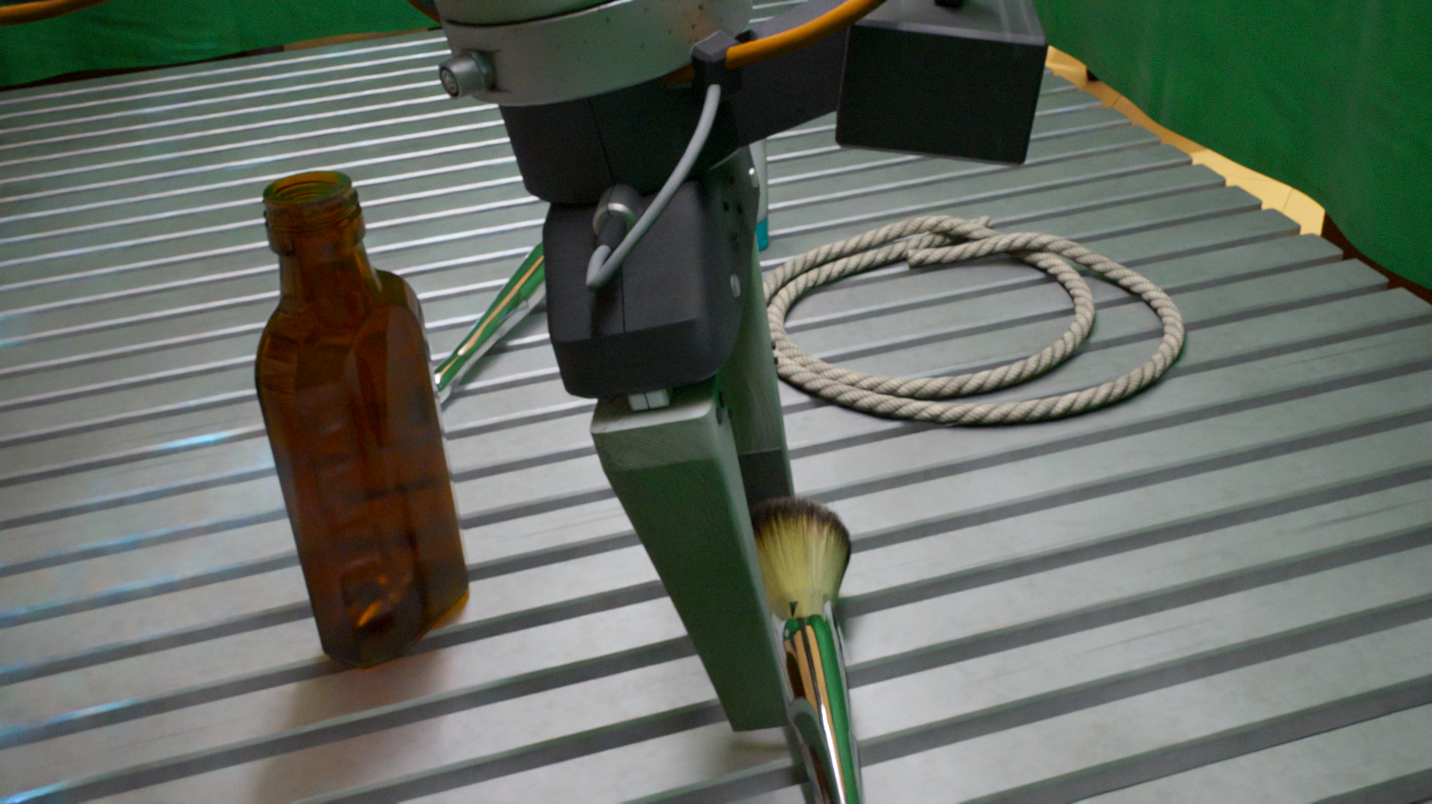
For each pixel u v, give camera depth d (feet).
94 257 2.594
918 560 1.707
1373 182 2.252
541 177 1.238
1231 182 8.753
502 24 1.139
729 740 1.476
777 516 1.573
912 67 1.132
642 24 1.128
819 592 1.529
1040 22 1.155
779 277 2.306
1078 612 1.615
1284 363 2.036
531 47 1.135
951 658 1.592
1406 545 1.712
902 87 1.141
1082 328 2.105
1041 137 2.820
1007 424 1.946
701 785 1.429
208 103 3.303
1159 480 1.850
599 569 1.730
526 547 1.776
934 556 1.712
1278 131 2.527
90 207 2.809
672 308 1.161
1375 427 1.912
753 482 1.640
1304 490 1.781
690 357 1.167
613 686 1.555
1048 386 2.022
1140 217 2.470
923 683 1.529
